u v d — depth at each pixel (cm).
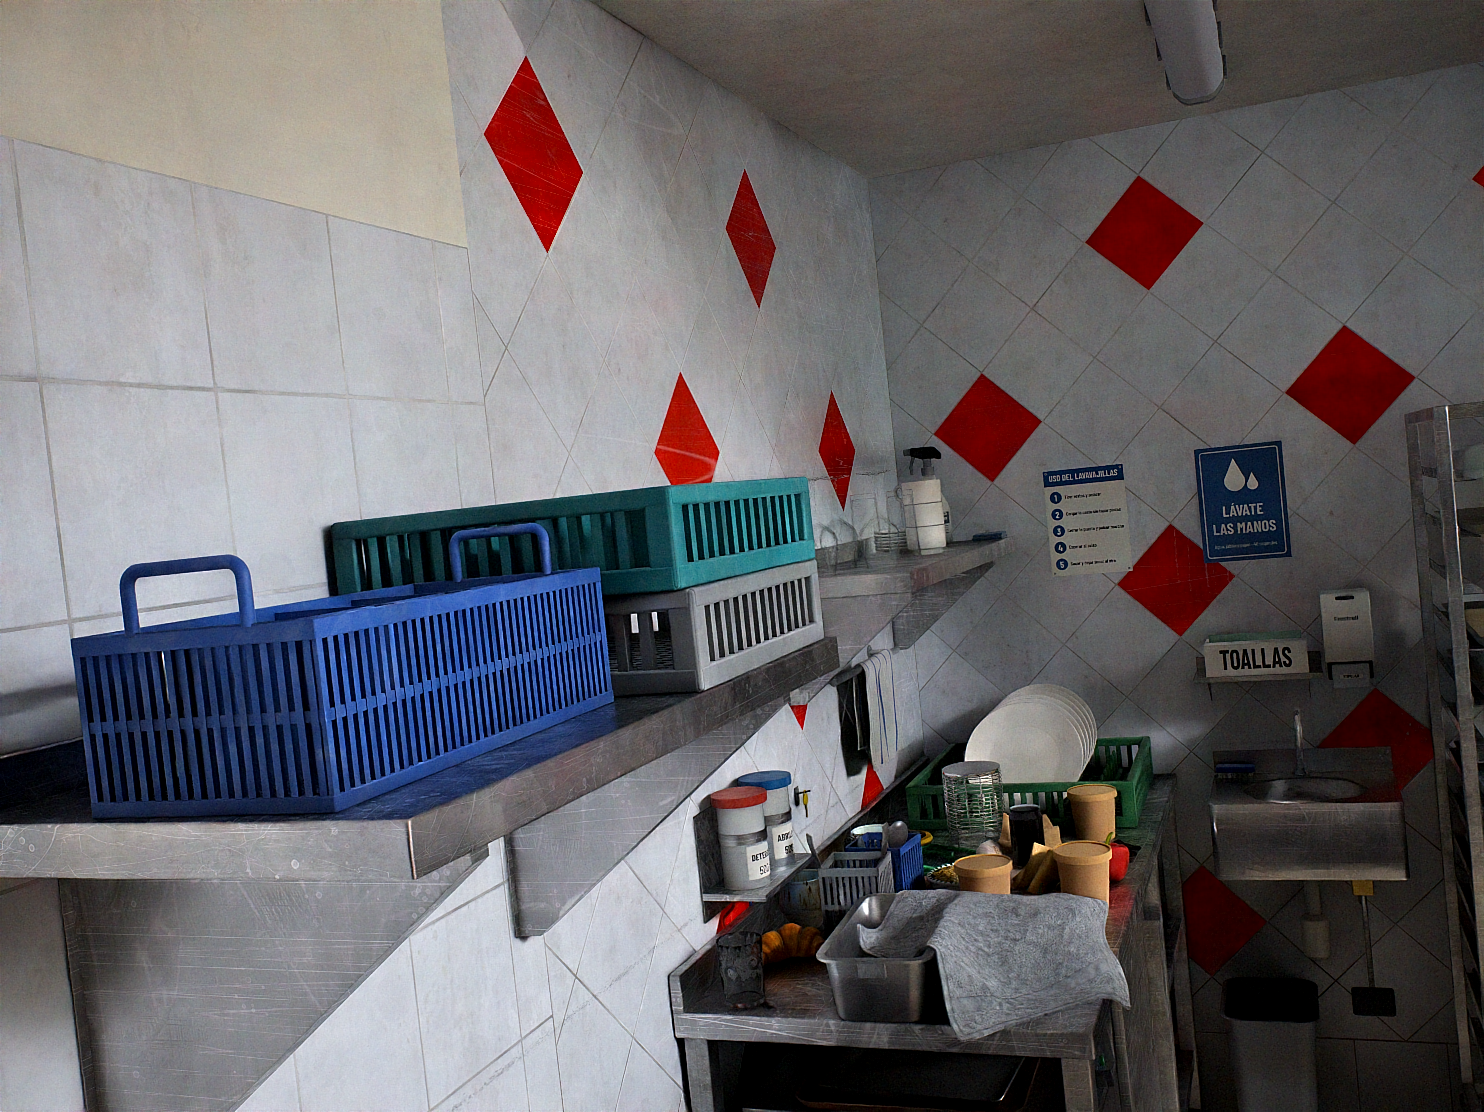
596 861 169.7
